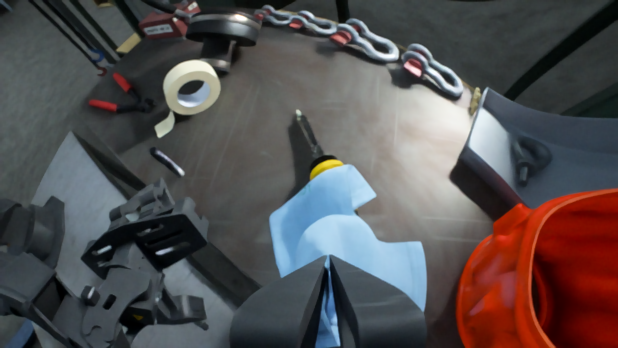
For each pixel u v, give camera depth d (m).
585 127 0.243
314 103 0.376
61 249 0.470
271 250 0.332
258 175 0.363
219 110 0.412
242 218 0.352
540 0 1.160
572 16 1.086
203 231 0.239
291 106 0.383
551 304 0.215
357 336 0.068
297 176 0.351
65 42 2.861
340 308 0.114
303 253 0.185
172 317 0.259
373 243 0.254
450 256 0.282
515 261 0.144
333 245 0.183
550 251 0.204
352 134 0.350
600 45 1.010
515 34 1.136
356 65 0.382
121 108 0.465
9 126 2.482
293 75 0.400
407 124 0.337
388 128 0.341
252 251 0.337
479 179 0.294
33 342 1.339
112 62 1.376
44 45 3.046
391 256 0.288
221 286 0.403
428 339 0.264
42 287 0.131
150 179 0.406
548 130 0.260
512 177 0.275
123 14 0.974
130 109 0.461
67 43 2.825
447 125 0.323
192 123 0.417
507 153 0.285
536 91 1.011
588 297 0.190
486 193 0.287
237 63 0.437
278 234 0.331
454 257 0.280
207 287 0.373
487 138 0.299
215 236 0.354
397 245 0.298
